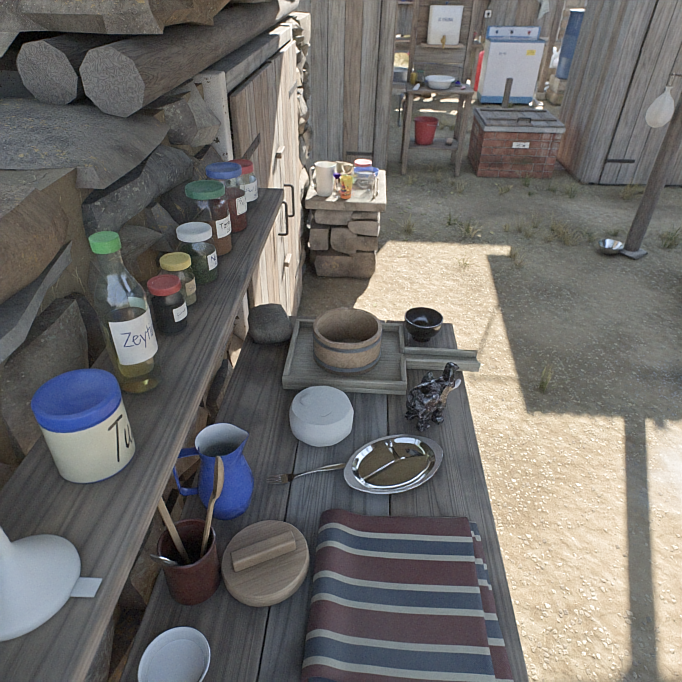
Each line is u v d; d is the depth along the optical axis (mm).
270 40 2159
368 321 1571
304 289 3558
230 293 962
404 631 917
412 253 4037
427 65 5340
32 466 627
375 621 930
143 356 701
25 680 445
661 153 3665
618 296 3552
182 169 1187
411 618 935
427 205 4857
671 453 2408
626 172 5247
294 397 1435
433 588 980
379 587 980
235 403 1411
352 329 1618
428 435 1325
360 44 4748
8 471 672
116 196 913
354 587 978
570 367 2910
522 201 4974
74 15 1022
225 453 1136
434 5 4942
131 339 679
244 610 963
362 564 1016
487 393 2718
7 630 468
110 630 951
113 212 907
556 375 2850
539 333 3176
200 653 877
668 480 2282
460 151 5393
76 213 856
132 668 885
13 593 473
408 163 5882
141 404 717
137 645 913
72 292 855
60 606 492
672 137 3579
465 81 5391
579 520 2105
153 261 1172
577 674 1654
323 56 4819
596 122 5078
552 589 1871
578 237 4235
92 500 589
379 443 1284
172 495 1350
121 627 1087
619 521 2107
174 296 841
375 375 1491
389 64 4843
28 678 446
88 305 855
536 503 2166
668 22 4541
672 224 4564
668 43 4625
